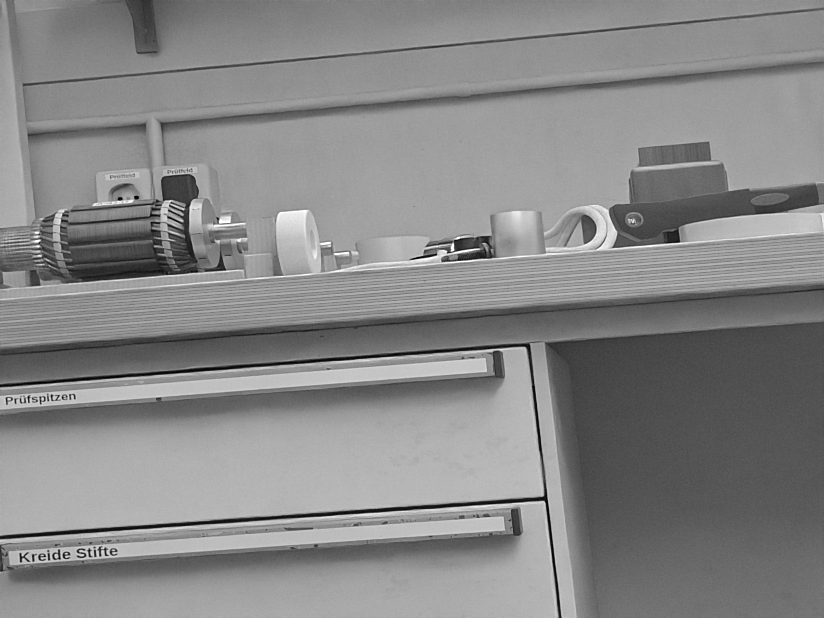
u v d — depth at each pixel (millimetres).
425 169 2351
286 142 2373
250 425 1637
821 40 2311
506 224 1611
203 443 1640
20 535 1759
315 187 2365
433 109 2356
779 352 2214
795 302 1619
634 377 2229
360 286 1600
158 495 1641
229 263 1813
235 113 2360
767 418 2209
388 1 2372
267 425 1635
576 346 2239
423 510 1616
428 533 1579
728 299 1625
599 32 2341
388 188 2355
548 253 1669
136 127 2395
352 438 1627
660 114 2325
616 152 2327
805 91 2308
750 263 1567
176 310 1616
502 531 1573
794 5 2318
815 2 2315
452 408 1619
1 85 2329
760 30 2320
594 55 2339
